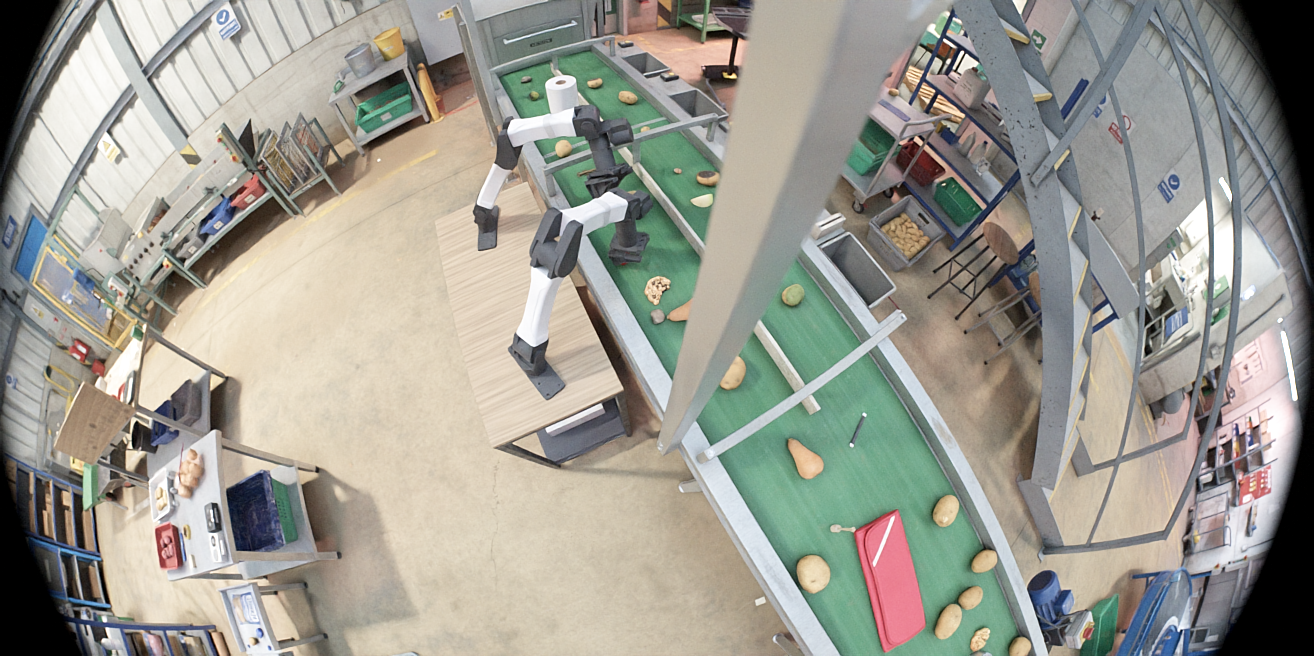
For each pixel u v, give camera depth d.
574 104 1.380
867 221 2.404
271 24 1.535
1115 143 1.382
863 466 0.878
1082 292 1.274
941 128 2.137
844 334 1.068
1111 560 0.948
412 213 2.381
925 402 0.909
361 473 1.531
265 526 1.095
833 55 0.086
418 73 2.603
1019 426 1.656
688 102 1.651
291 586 1.028
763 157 0.139
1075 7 0.427
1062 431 1.133
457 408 1.746
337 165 2.740
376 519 1.425
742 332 0.282
